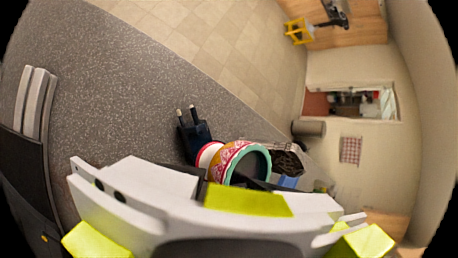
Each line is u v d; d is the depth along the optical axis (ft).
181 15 3.279
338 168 5.506
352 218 0.178
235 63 4.718
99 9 0.285
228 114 0.772
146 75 0.491
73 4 0.174
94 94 0.361
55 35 0.171
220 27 4.204
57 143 0.254
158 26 2.926
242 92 4.992
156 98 0.528
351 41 6.401
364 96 11.008
